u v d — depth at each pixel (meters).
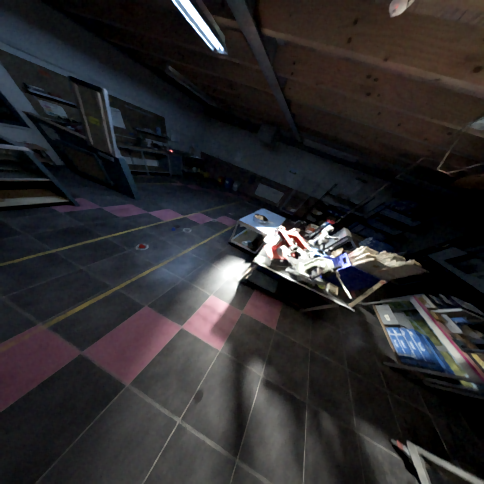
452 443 1.161
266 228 1.982
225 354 1.165
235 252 2.357
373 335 1.837
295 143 4.098
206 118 4.679
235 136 4.697
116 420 0.767
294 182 4.951
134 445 0.726
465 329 1.422
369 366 1.475
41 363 0.841
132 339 1.057
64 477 0.617
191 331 1.221
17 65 1.952
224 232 2.780
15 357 0.829
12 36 1.823
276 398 1.044
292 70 1.401
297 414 1.010
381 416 1.158
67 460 0.647
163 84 3.295
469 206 3.424
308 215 5.506
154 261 1.693
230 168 5.478
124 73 2.738
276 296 1.854
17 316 0.966
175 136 4.228
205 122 4.780
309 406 1.066
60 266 1.314
